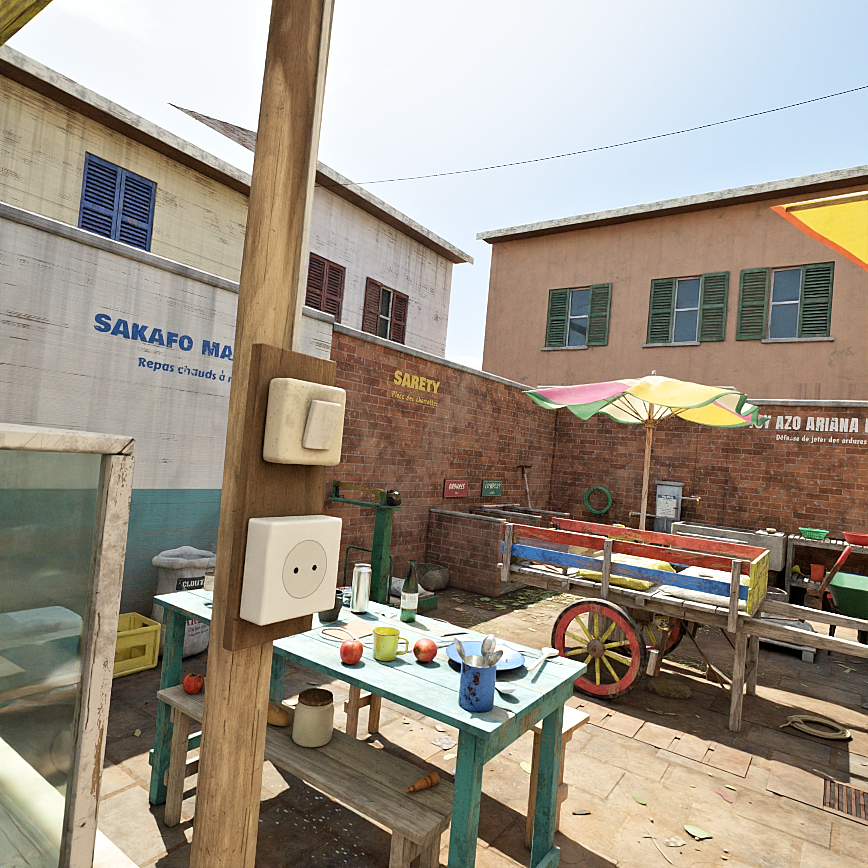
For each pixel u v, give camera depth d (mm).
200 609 1966
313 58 536
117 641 3017
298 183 531
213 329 3840
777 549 6229
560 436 8413
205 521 3866
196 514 3809
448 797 1503
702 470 7282
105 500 522
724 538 6478
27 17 1127
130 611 3486
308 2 531
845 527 6405
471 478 6627
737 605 2984
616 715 3093
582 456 8200
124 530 534
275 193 523
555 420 8463
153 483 3562
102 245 3222
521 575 3786
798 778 2595
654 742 2821
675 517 7230
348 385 4909
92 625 519
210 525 3899
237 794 518
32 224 2947
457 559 5747
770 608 3537
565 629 3448
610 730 2913
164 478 3619
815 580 6137
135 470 3467
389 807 1438
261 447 491
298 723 1692
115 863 580
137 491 3481
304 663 1612
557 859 1719
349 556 5035
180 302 3641
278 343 525
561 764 2078
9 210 2860
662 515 7358
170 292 3584
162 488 3611
